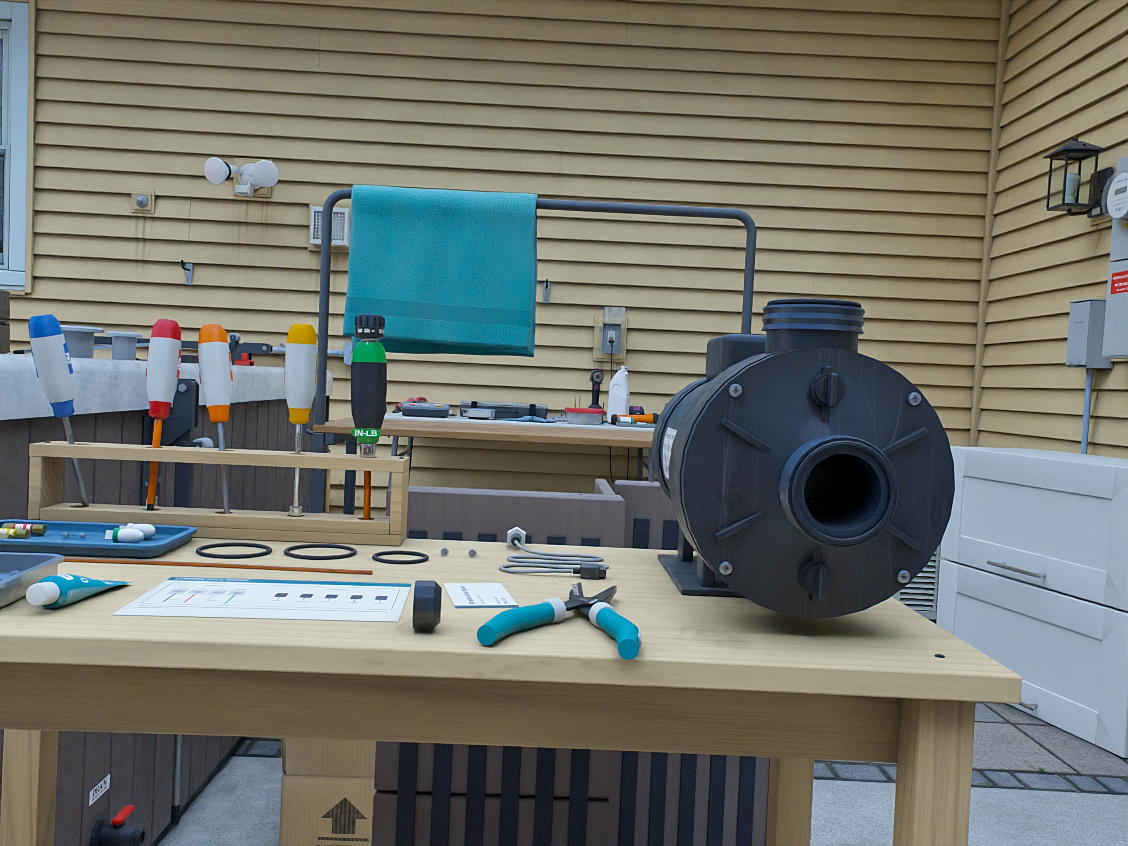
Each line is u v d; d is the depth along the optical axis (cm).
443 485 467.5
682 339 467.2
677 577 89.3
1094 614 269.3
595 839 119.2
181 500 169.6
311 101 459.3
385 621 70.8
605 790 119.0
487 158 461.5
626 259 464.2
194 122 458.3
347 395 464.8
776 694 70.8
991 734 272.4
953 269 467.5
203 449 103.4
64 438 139.8
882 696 65.0
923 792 67.3
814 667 64.8
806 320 71.3
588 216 462.9
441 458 467.2
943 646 71.8
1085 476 273.6
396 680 70.3
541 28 459.3
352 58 458.9
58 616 68.6
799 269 465.7
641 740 70.8
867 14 462.6
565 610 72.7
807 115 462.7
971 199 466.9
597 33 459.7
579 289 465.3
